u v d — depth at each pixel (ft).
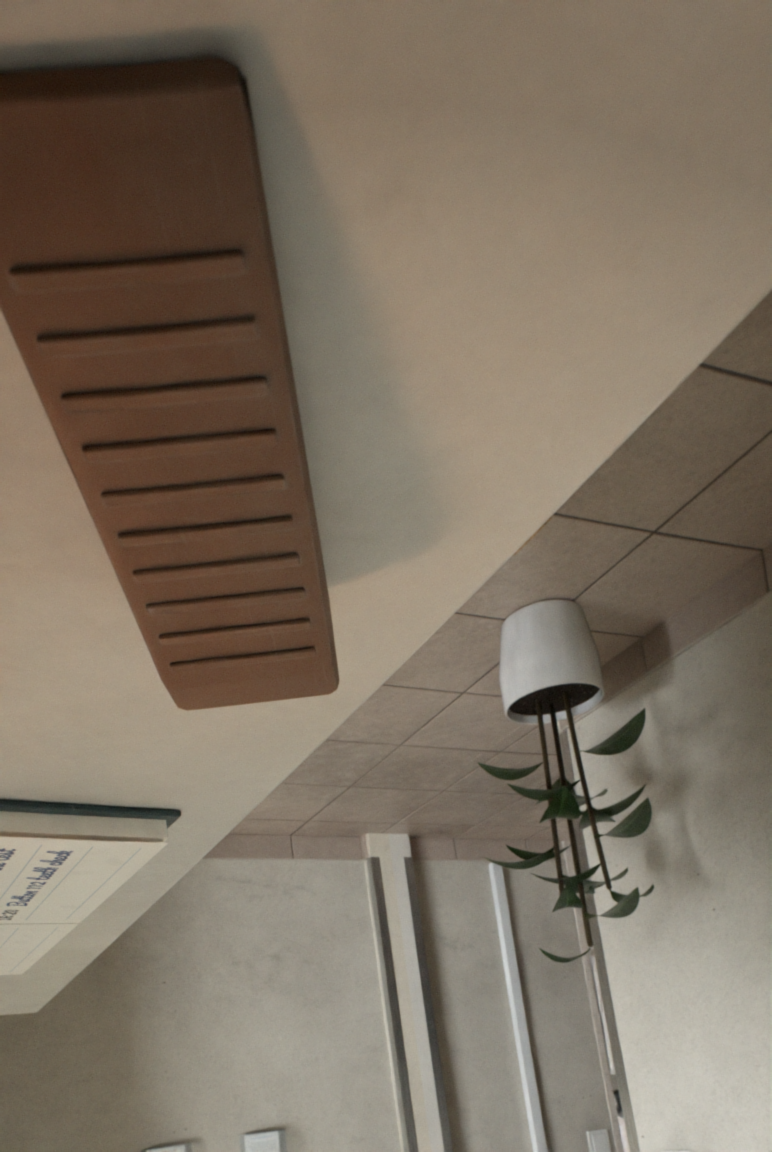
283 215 0.531
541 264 0.580
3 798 1.259
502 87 0.490
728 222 0.577
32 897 1.573
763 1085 6.054
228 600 0.706
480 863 11.299
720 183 0.554
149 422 0.585
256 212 0.502
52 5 0.442
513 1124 10.740
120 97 0.459
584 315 0.618
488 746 8.423
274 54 0.465
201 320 0.539
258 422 0.591
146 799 1.319
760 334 4.316
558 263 0.581
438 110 0.495
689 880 6.501
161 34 0.454
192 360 0.556
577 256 0.579
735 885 6.178
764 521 5.662
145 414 0.581
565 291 0.599
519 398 0.674
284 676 0.790
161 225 0.500
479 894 11.199
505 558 0.854
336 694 1.070
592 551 5.666
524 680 6.039
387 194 0.528
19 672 0.946
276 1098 9.577
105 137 0.470
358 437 0.687
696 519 5.527
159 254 0.511
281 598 0.711
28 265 0.511
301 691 0.820
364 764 8.453
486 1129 10.572
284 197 0.523
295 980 9.933
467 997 10.825
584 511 5.283
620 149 0.527
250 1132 9.390
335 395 0.648
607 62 0.489
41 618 0.859
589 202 0.550
